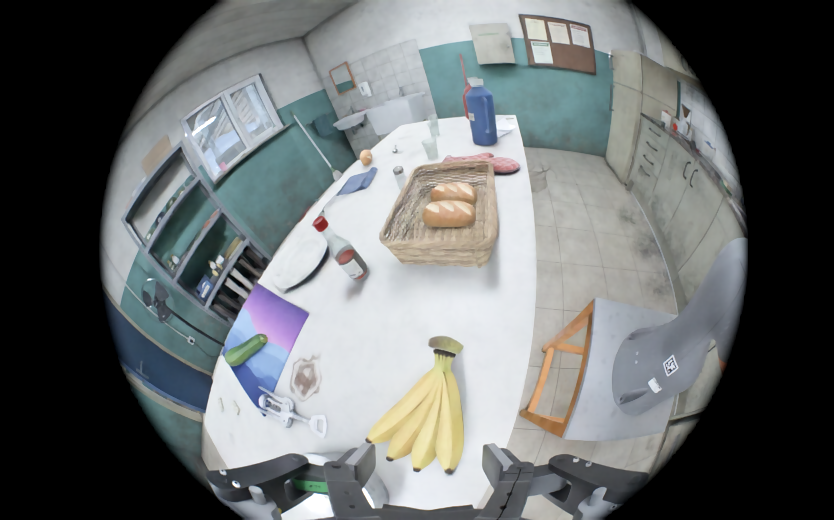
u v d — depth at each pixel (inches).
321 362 12.49
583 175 61.72
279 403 9.65
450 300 13.65
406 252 14.46
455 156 25.48
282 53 49.31
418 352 11.77
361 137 110.45
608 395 9.07
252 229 67.96
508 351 10.35
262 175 68.10
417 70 69.57
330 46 60.79
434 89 76.41
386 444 7.97
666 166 22.84
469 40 51.14
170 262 29.62
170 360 19.92
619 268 35.68
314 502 3.09
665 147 20.69
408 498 4.99
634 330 11.43
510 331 11.11
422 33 52.58
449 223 17.22
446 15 42.35
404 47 60.07
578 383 12.05
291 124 74.68
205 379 33.93
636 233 38.94
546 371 25.46
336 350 12.97
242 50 27.72
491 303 12.69
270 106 59.84
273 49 43.14
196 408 15.93
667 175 23.37
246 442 6.88
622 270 34.99
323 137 96.46
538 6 24.28
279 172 76.41
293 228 89.31
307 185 94.04
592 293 35.23
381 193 25.56
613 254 38.63
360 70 73.43
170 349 22.94
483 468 2.60
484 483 5.12
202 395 24.06
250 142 57.51
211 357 42.98
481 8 35.26
